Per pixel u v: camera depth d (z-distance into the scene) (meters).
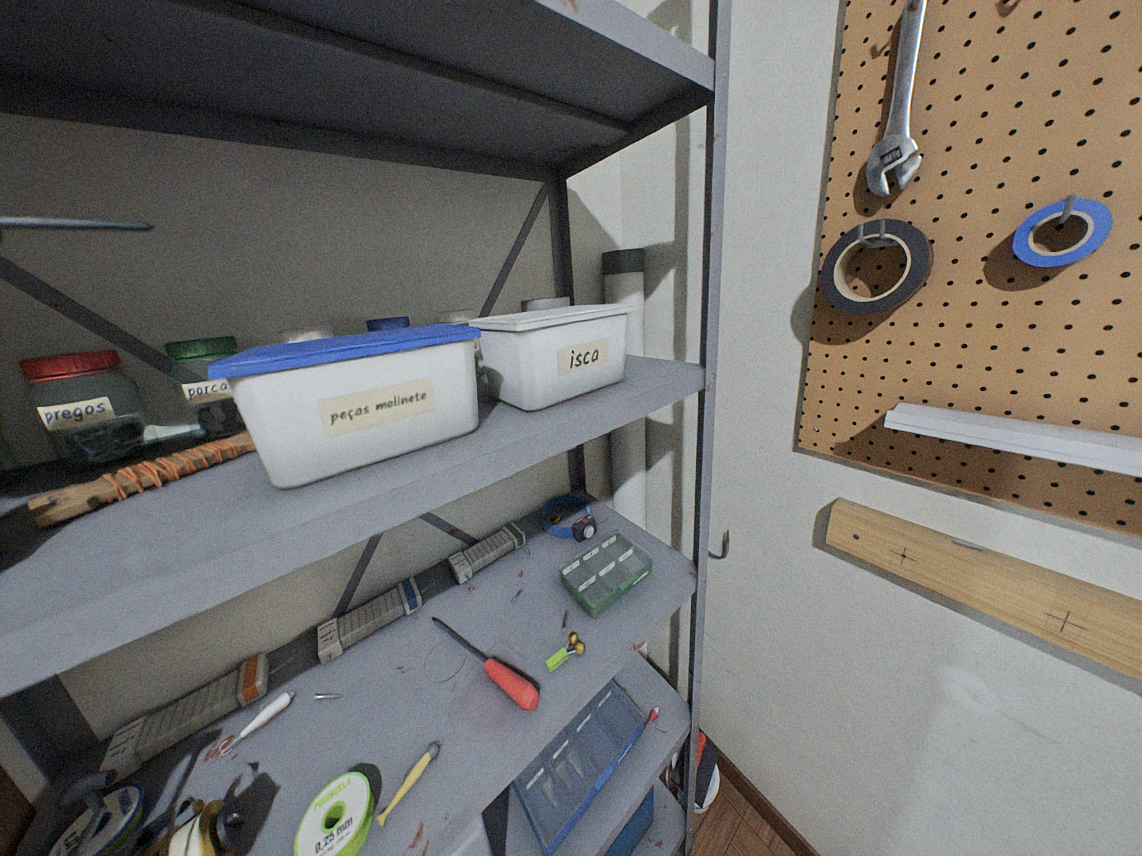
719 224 0.474
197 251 0.436
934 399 0.471
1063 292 0.370
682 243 0.758
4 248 0.349
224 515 0.245
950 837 0.574
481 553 0.692
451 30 0.331
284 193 0.479
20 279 0.356
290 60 0.327
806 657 0.722
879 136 0.461
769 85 0.567
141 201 0.401
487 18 0.321
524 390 0.391
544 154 0.654
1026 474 0.417
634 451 0.902
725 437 0.772
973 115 0.394
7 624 0.164
